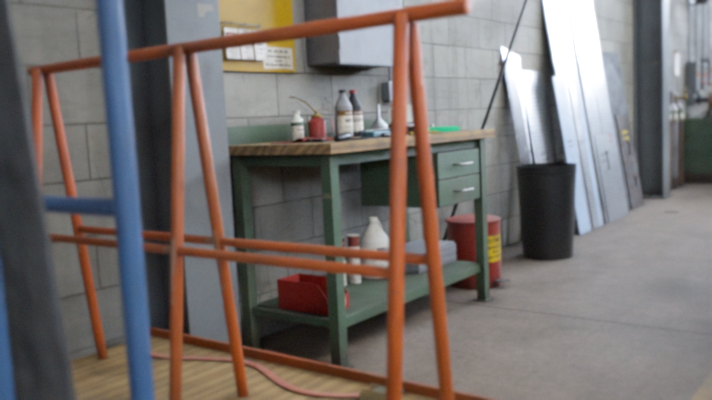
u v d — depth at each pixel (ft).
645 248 16.627
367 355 10.071
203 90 8.812
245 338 10.520
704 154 28.993
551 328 10.894
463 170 11.976
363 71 13.003
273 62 11.099
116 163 4.065
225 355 7.953
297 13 11.580
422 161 4.951
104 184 8.896
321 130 11.189
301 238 11.799
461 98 15.837
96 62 6.775
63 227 8.480
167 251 6.110
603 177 20.649
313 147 9.157
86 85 8.667
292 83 11.530
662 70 24.804
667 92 25.299
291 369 7.395
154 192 9.430
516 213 18.196
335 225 9.313
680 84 30.544
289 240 11.572
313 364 7.284
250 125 10.825
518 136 17.317
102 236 8.893
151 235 6.985
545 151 18.657
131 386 4.214
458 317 11.733
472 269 12.415
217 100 8.993
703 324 10.720
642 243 17.247
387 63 12.417
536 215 15.773
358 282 11.565
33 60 8.139
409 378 9.104
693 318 11.043
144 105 9.272
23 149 3.684
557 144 20.172
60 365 3.866
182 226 6.078
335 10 11.326
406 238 13.567
